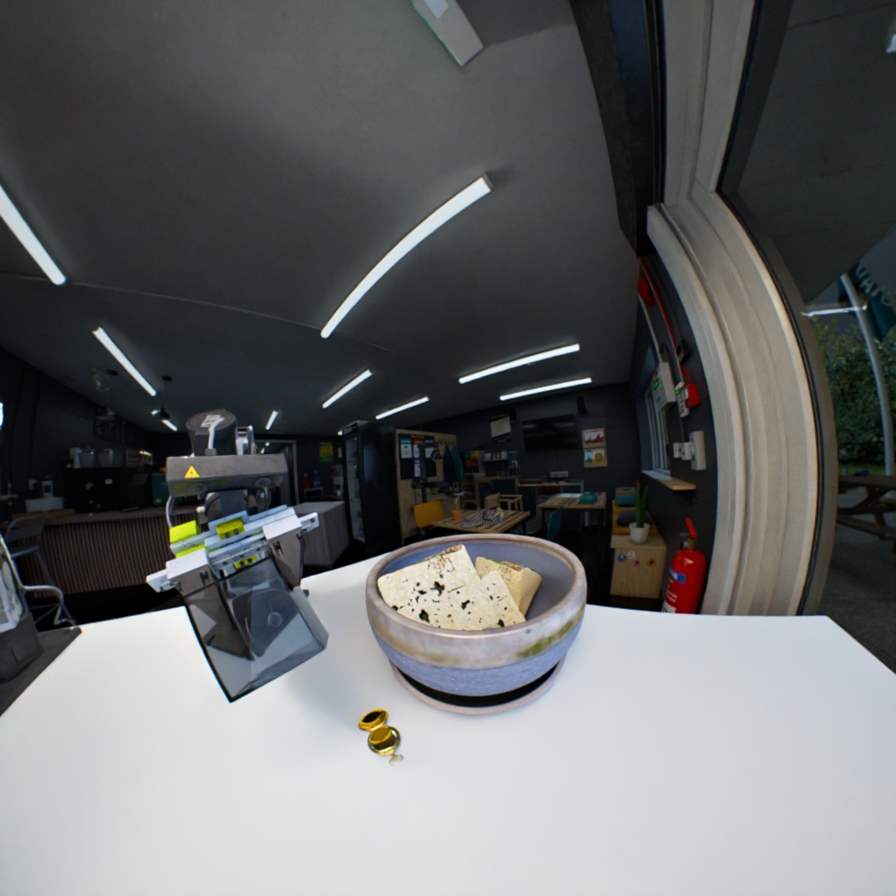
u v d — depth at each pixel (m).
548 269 1.008
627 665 0.167
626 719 0.104
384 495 3.105
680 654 0.145
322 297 1.123
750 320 0.248
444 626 0.194
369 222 0.676
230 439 0.196
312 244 0.717
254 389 2.235
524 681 0.138
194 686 0.110
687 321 0.540
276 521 0.204
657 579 1.170
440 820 0.053
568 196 0.526
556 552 0.285
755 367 0.281
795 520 0.186
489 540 0.391
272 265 0.755
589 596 1.463
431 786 0.079
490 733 0.128
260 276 0.792
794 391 0.177
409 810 0.059
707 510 0.592
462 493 1.940
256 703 0.127
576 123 0.232
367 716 0.131
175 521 1.262
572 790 0.060
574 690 0.159
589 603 1.373
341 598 0.399
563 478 3.586
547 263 0.961
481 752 0.109
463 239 0.833
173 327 0.814
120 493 0.914
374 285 1.120
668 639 0.176
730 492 0.368
